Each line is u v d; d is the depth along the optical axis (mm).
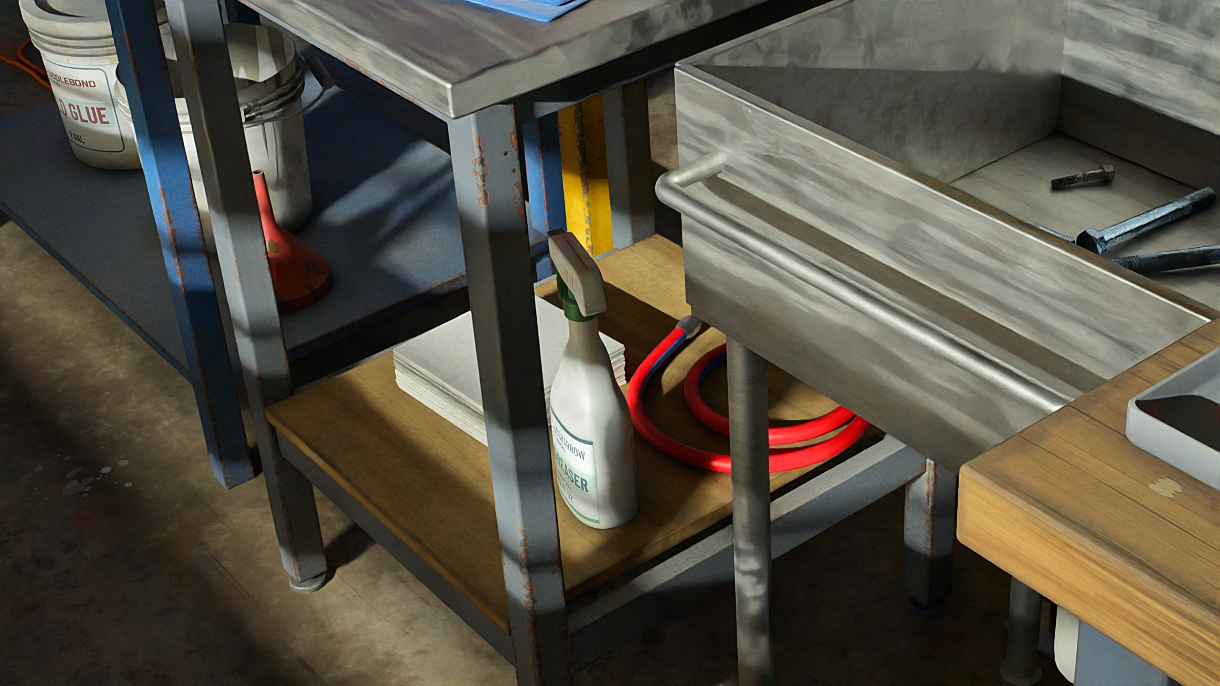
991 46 1530
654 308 2095
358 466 1879
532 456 1538
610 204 2226
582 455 1720
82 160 2730
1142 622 759
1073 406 848
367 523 1882
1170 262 1418
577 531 1768
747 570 1560
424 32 1356
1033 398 1056
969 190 1556
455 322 2003
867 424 1863
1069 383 1118
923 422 1249
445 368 1928
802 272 1189
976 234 1134
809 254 1280
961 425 1217
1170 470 804
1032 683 1921
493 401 1511
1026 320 1128
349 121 2799
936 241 1167
